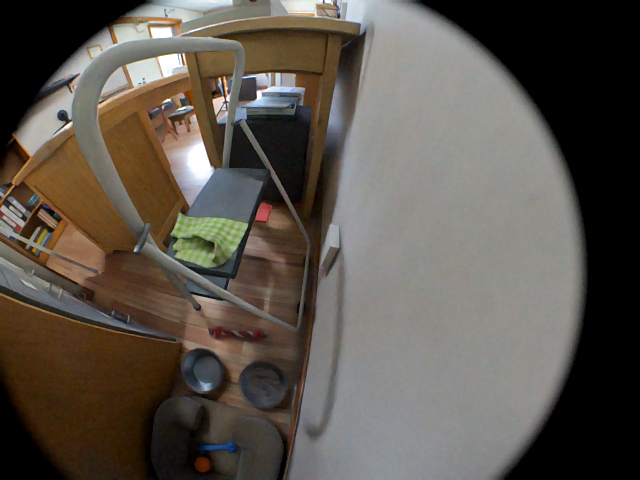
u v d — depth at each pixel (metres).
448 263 0.090
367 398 0.154
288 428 0.539
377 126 0.207
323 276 0.593
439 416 0.062
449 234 0.090
